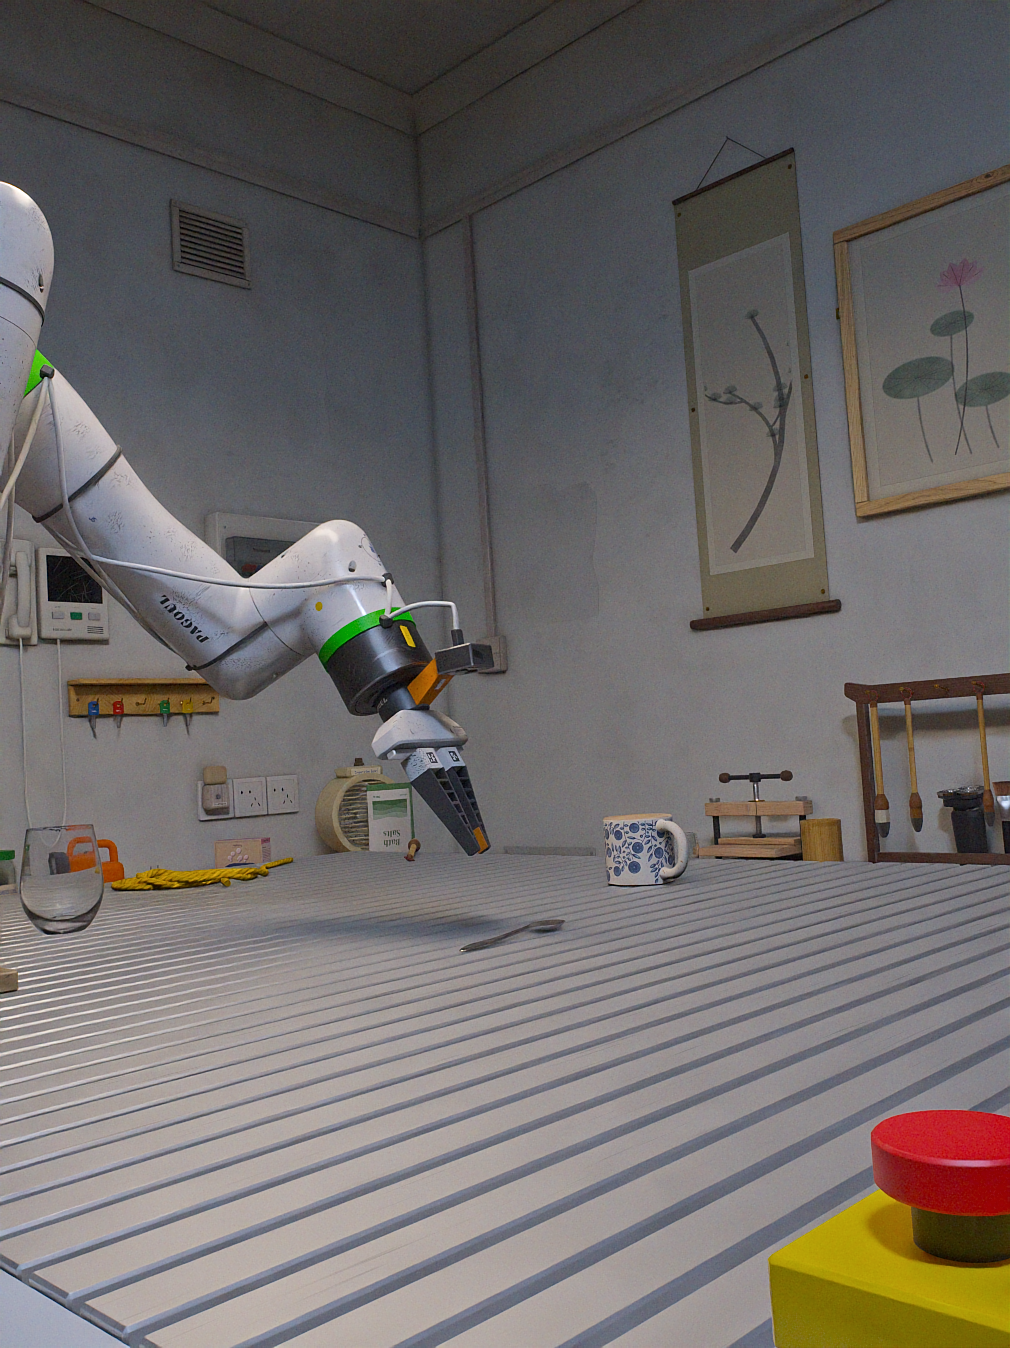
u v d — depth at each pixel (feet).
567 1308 1.267
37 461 3.752
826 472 7.903
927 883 4.546
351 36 9.572
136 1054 2.559
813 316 7.972
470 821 3.946
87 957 3.932
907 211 7.437
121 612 8.383
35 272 3.198
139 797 8.356
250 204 9.443
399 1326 1.250
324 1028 2.670
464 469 10.312
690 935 3.631
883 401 7.584
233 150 9.376
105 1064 2.461
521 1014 2.689
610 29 9.190
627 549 9.066
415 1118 1.965
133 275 8.675
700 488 8.590
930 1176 0.903
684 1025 2.491
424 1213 1.577
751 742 8.302
